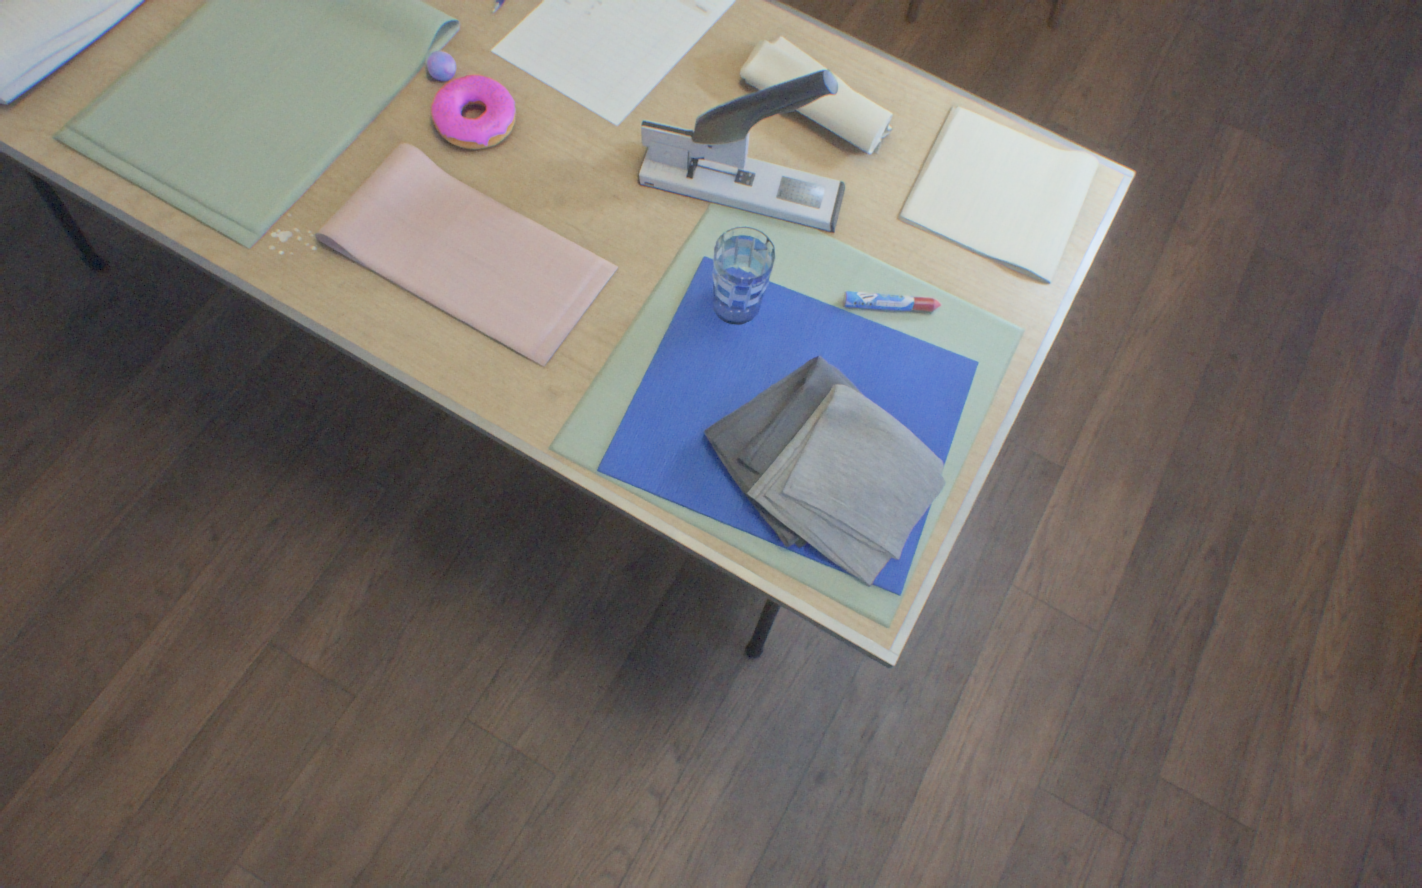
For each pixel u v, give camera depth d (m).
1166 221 2.143
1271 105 2.303
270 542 1.717
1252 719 1.713
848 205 1.167
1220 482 1.895
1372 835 1.648
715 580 1.746
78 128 1.127
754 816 1.592
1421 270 2.138
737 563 0.980
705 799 1.597
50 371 1.816
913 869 1.576
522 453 1.017
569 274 1.095
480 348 1.056
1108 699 1.710
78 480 1.737
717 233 1.137
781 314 1.094
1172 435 1.930
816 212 1.140
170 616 1.654
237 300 1.903
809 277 1.122
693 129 1.197
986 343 1.103
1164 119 2.262
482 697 1.637
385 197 1.097
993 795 1.631
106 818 1.524
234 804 1.545
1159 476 1.891
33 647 1.619
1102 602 1.780
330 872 1.516
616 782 1.598
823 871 1.566
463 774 1.586
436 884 1.520
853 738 1.653
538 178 1.151
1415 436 1.968
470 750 1.602
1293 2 2.449
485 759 1.598
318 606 1.678
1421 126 2.311
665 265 1.115
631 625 1.703
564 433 1.022
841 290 1.118
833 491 0.969
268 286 1.068
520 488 1.789
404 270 1.081
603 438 1.023
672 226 1.137
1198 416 1.951
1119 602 1.783
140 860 1.504
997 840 1.603
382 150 1.151
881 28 2.313
